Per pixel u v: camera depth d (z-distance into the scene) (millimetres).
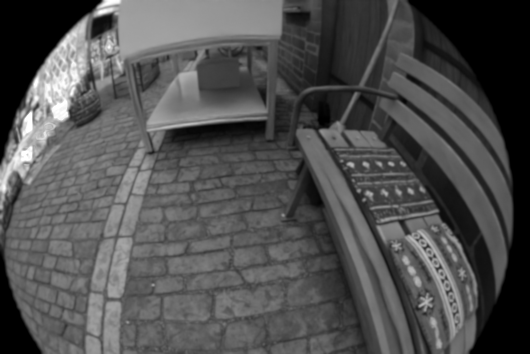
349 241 495
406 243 454
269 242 1019
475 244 458
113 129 1837
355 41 1137
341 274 907
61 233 1007
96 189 1263
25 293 658
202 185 1266
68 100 2039
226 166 1381
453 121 421
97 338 660
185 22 855
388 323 358
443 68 479
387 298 395
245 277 904
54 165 1513
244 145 1540
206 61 1640
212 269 925
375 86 1109
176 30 883
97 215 1109
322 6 1155
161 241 1014
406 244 452
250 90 1688
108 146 1625
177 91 1749
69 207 1149
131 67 996
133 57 950
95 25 3237
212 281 887
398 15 497
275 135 1640
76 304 742
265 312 807
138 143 1616
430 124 635
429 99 502
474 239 464
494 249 273
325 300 832
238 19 894
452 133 436
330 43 1434
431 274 379
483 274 386
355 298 803
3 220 849
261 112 1386
